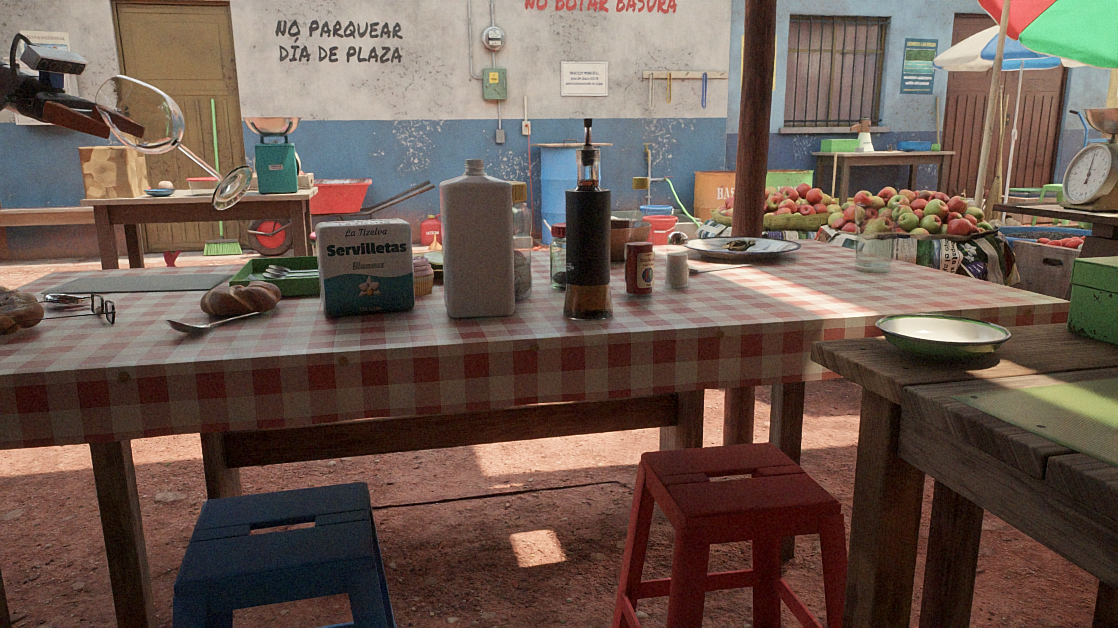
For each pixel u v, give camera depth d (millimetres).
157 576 1818
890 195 3336
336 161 6885
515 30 6977
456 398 955
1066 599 1689
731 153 7683
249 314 1082
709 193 7200
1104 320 912
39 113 1107
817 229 3708
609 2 7102
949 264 2923
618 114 7349
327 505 1191
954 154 8316
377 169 6979
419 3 6750
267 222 6484
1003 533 1967
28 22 6148
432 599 1715
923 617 1329
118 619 1532
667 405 2134
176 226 6782
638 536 1435
